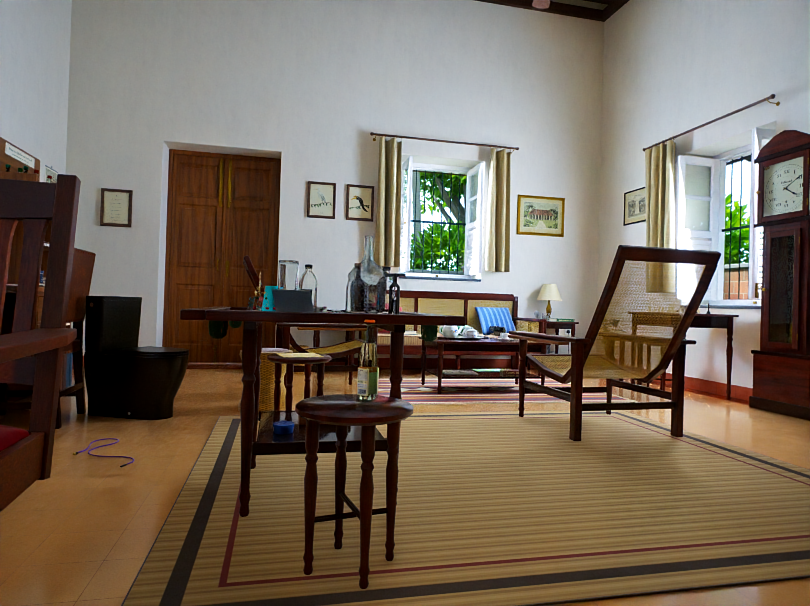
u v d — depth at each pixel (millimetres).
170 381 3153
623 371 3171
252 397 1774
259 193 6112
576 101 6678
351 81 6049
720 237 5351
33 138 4688
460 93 6338
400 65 6176
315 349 4602
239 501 1902
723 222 5360
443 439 2873
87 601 1262
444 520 1787
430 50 6258
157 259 5587
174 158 5908
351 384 4753
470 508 1901
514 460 2517
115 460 2353
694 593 1381
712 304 5345
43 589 1308
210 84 5711
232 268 6044
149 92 5576
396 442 1492
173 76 5628
